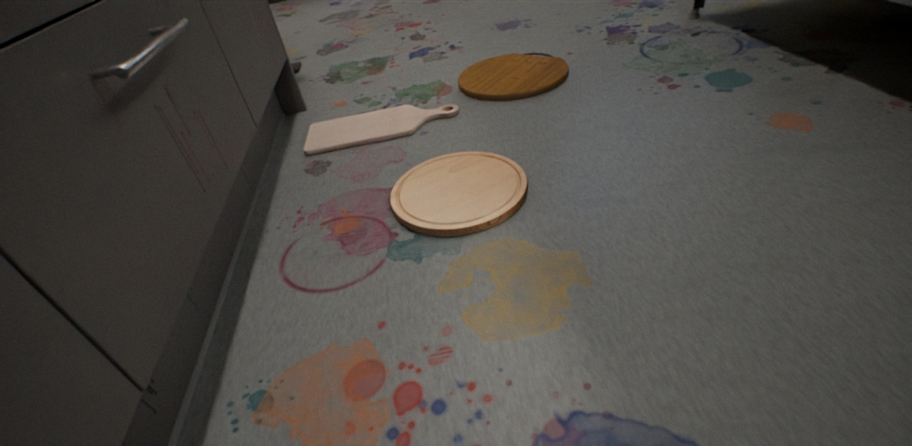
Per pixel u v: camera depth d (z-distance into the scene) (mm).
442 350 608
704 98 1016
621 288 641
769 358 527
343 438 536
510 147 989
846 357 513
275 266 804
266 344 668
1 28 367
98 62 475
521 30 1592
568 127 1015
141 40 562
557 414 516
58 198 387
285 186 1017
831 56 1071
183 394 603
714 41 1249
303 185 1008
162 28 582
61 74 420
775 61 1098
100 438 378
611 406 513
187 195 592
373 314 679
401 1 2240
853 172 748
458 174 907
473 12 1873
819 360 515
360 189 956
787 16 1301
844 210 686
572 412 515
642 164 861
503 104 1159
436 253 761
